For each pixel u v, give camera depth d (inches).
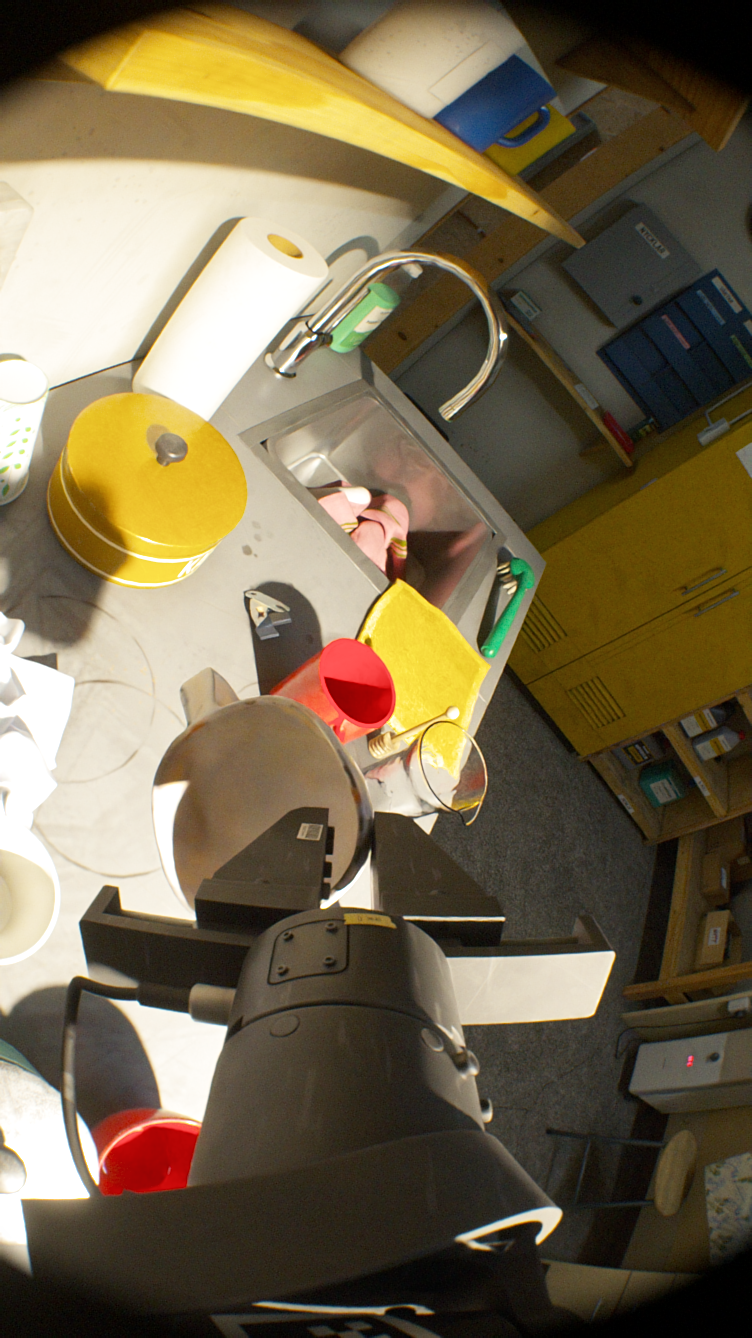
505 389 88.12
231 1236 2.07
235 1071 3.81
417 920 6.28
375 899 7.65
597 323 75.71
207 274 18.89
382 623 27.44
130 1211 2.08
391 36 7.80
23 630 16.67
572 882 89.66
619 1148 71.67
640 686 88.24
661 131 45.42
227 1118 3.32
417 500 39.36
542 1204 2.64
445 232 75.77
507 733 93.45
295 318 36.45
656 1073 73.12
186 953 5.86
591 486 91.53
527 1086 66.39
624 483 79.75
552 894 85.25
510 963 5.94
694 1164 52.84
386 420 36.84
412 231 34.55
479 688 30.53
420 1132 3.11
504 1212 2.43
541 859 86.75
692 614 78.03
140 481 18.07
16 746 13.73
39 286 14.28
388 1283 2.48
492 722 92.00
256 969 5.17
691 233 60.75
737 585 72.51
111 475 17.42
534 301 77.61
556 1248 55.23
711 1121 69.96
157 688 19.13
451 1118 3.38
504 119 12.28
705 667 81.45
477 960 5.92
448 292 71.29
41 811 15.04
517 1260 2.35
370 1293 2.53
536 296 76.99
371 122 5.86
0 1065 7.81
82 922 5.78
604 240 64.91
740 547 69.47
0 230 9.24
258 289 18.63
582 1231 59.25
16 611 16.71
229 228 19.42
